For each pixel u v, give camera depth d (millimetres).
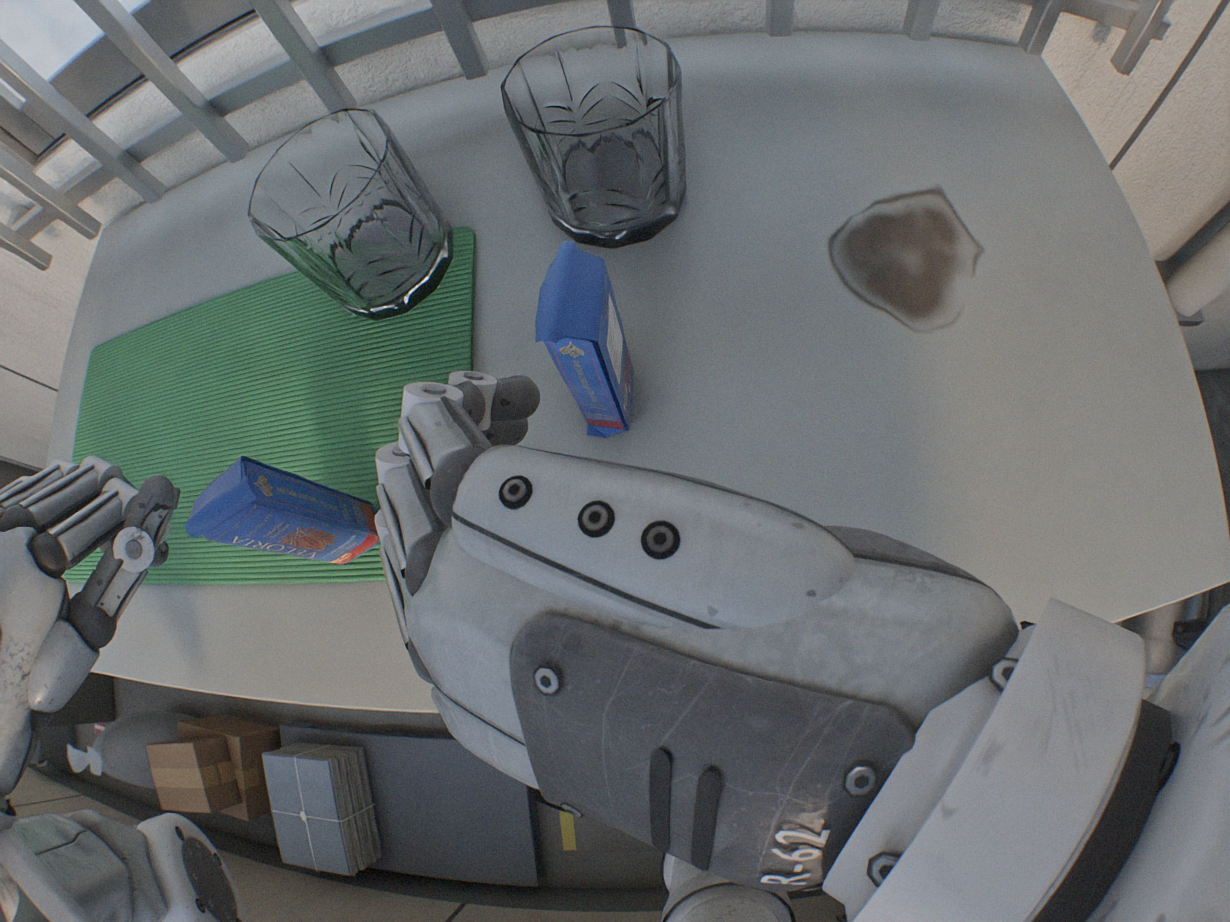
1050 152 307
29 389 751
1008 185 305
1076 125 309
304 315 346
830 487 281
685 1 347
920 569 51
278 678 297
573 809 65
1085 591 246
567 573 57
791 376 296
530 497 59
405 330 330
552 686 55
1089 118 408
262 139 418
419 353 325
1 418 834
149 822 190
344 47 308
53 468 113
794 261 311
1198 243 581
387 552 99
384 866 1133
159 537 117
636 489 57
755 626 50
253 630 306
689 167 335
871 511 275
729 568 52
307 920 864
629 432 301
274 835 1237
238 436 333
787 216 318
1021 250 294
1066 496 259
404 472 91
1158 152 424
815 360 296
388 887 1086
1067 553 253
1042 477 264
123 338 379
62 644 90
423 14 296
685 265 319
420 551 71
